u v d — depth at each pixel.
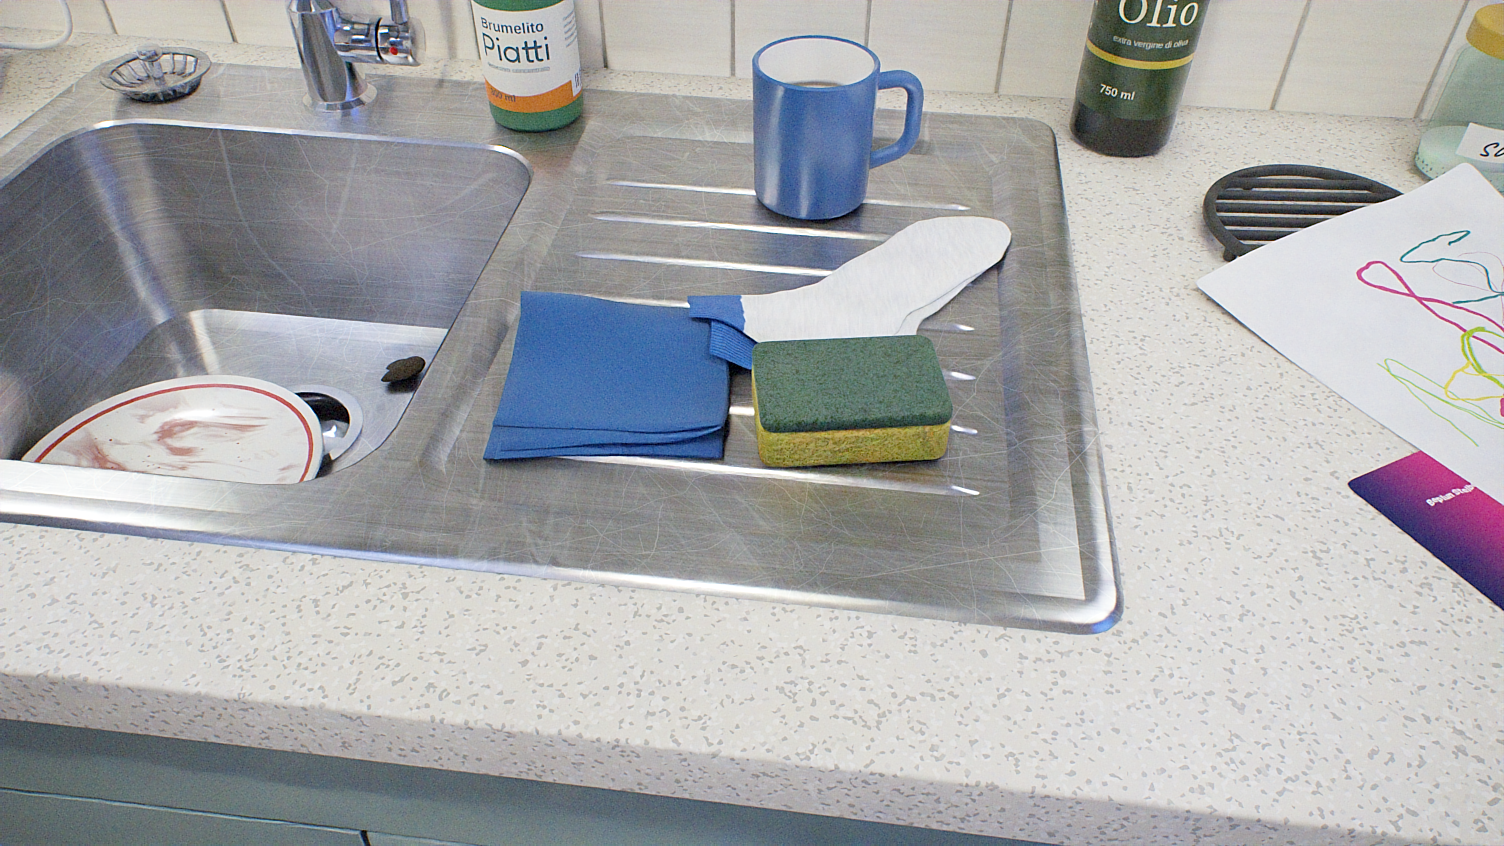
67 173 0.802
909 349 0.579
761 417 0.540
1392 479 0.553
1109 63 0.756
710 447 0.566
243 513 0.526
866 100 0.686
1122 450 0.568
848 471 0.560
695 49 0.876
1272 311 0.647
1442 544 0.521
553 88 0.787
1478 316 0.645
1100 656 0.473
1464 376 0.612
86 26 0.931
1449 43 0.805
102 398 0.825
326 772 0.568
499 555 0.506
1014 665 0.469
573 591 0.496
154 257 0.874
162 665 0.465
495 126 0.815
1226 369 0.617
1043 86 0.860
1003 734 0.444
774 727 0.445
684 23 0.863
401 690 0.457
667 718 0.448
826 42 0.724
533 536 0.517
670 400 0.584
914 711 0.452
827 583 0.495
